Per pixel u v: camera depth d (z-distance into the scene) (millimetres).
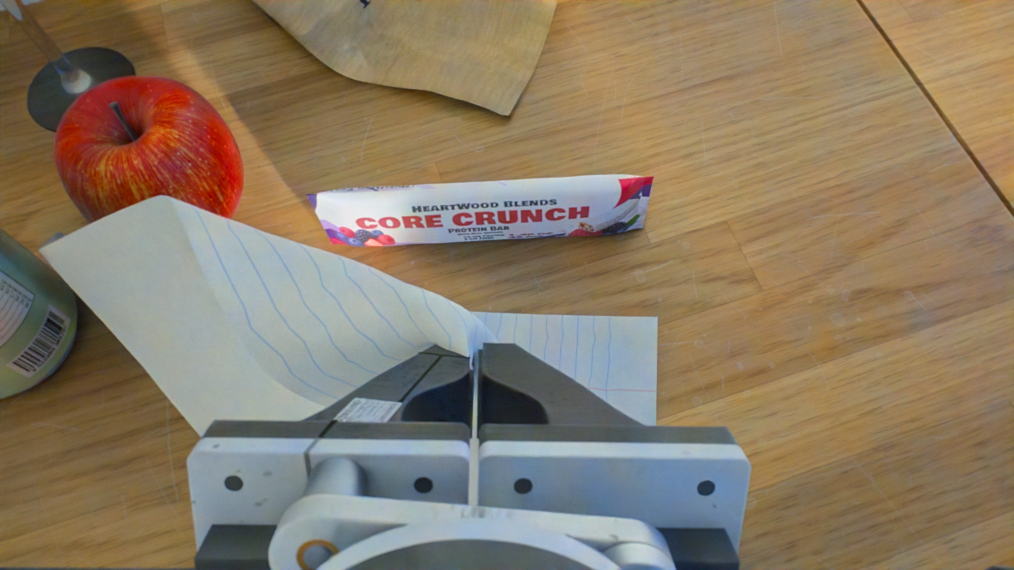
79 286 291
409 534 95
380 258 371
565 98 410
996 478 317
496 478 121
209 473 119
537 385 169
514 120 405
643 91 410
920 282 356
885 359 341
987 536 307
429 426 127
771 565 305
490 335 204
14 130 413
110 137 333
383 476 120
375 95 415
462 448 122
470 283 364
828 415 331
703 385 338
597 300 358
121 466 331
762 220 373
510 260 369
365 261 371
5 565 315
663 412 334
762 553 307
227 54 431
